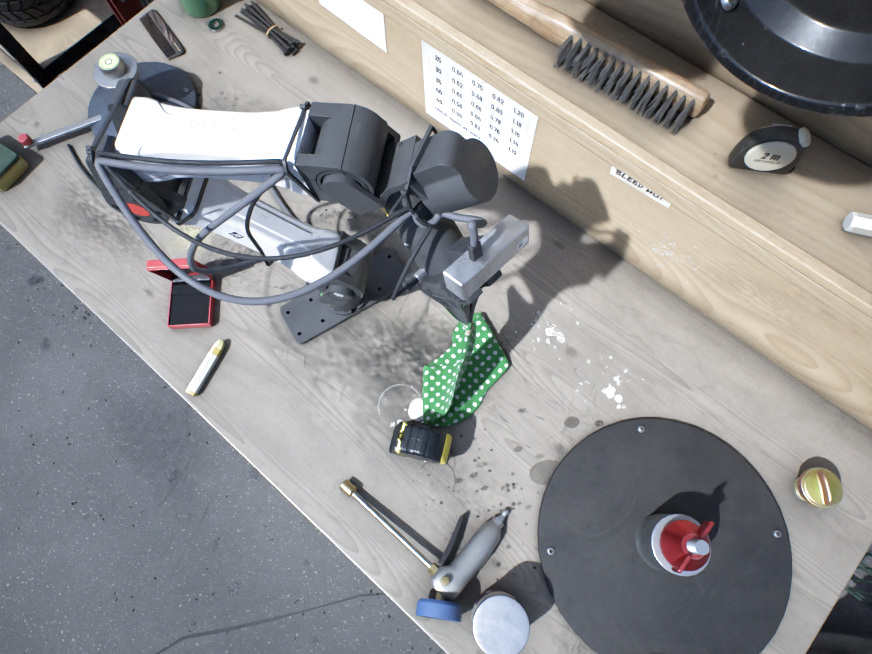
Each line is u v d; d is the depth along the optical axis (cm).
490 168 52.1
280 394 85.1
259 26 106.9
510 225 52.8
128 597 156.8
